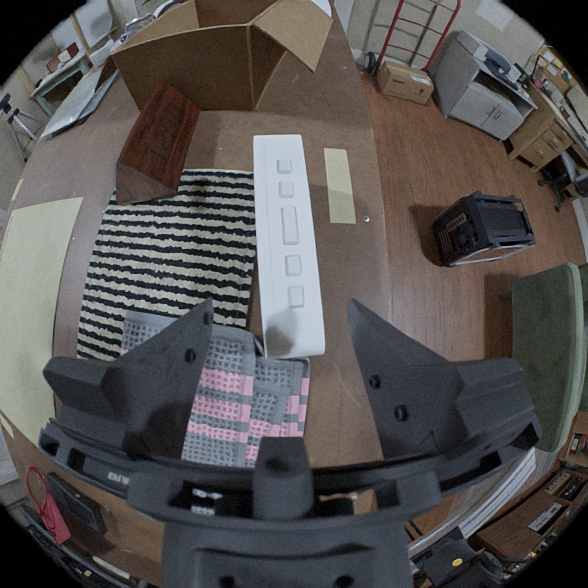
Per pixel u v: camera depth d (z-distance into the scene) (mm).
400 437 77
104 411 51
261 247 157
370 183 247
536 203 1300
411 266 1143
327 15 208
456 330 1110
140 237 223
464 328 1114
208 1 171
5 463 454
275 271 156
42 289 210
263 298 153
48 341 202
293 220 159
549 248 1246
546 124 761
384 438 89
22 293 206
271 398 205
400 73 1123
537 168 1264
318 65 279
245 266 224
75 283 217
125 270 218
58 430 51
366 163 251
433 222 1186
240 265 223
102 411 51
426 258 1153
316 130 255
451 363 66
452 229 1001
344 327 224
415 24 828
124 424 54
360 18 912
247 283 221
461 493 967
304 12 172
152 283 217
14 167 752
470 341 1106
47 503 130
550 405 598
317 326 154
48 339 202
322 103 263
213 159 243
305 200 164
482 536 726
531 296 839
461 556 111
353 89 272
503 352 1107
